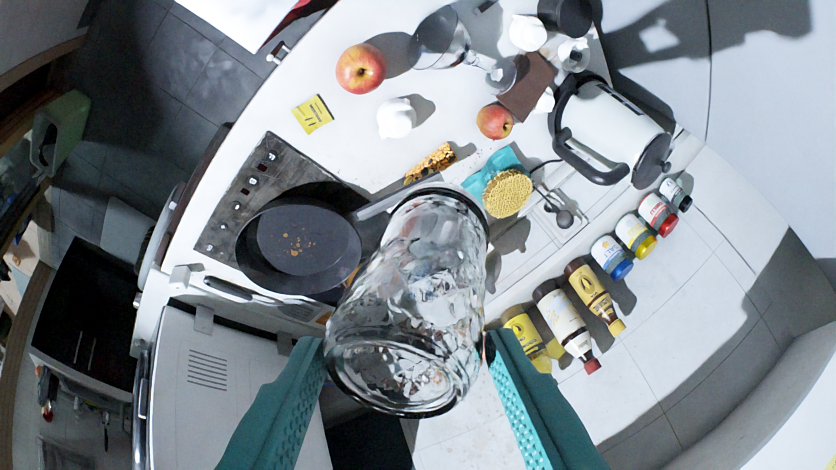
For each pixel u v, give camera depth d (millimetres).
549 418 64
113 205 1048
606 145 428
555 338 603
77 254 1011
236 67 958
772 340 237
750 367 259
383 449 733
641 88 497
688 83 340
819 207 122
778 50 103
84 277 970
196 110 999
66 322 729
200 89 950
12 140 288
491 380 652
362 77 335
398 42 371
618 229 543
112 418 897
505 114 443
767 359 231
